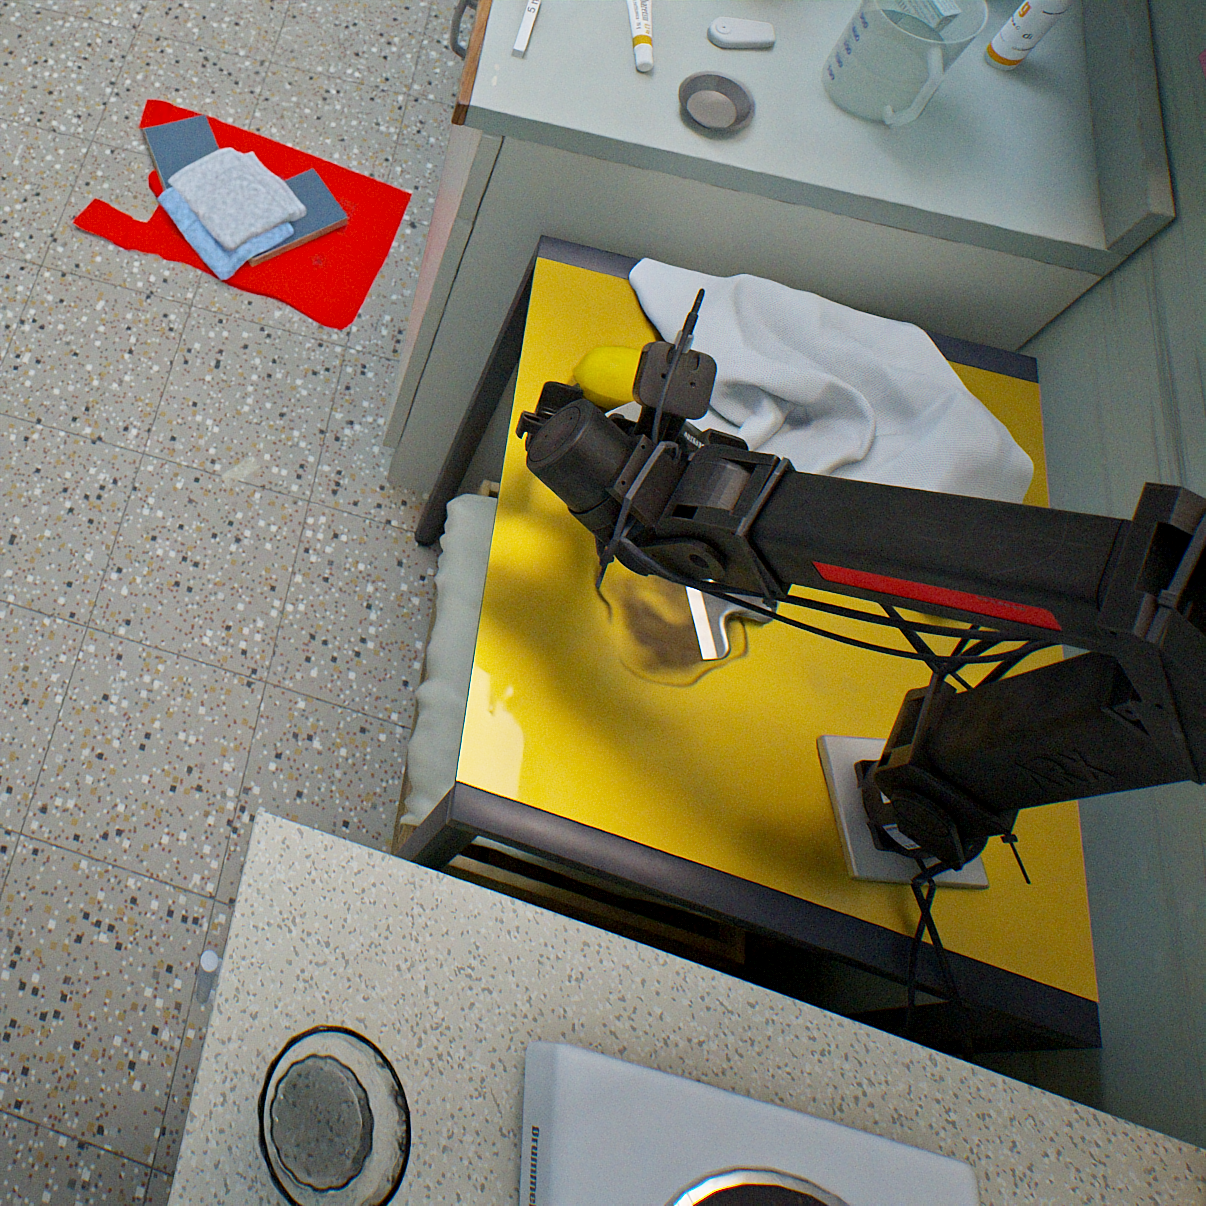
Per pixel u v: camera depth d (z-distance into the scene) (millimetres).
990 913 959
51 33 2403
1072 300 1197
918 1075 824
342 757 1747
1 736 1755
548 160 1243
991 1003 931
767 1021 835
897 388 1138
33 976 1615
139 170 2242
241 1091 810
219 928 1643
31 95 2326
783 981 1489
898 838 948
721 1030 832
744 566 826
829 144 1191
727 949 1341
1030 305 1218
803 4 1280
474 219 1360
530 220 1327
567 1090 766
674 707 1025
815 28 1263
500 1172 793
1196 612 678
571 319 1203
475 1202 786
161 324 2083
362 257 2149
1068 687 763
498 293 1452
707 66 1237
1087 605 665
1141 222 1098
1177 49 1148
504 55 1242
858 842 968
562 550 1088
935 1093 819
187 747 1750
